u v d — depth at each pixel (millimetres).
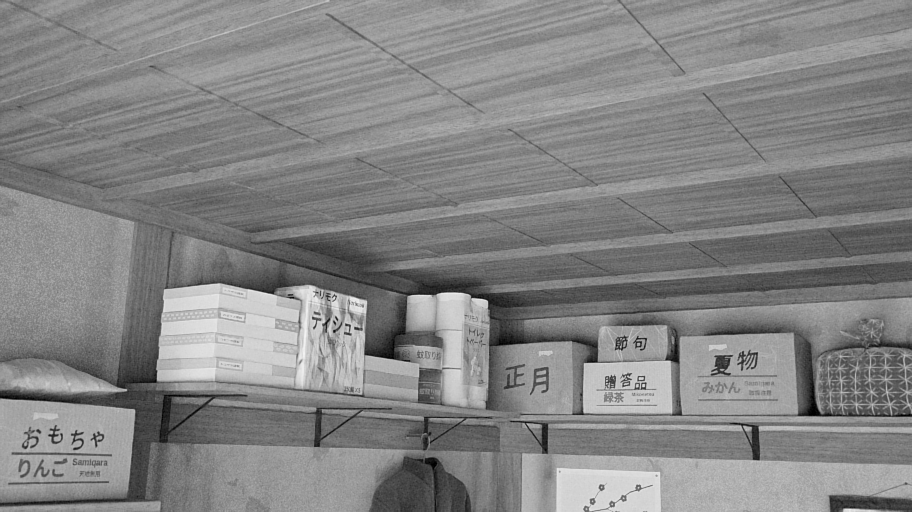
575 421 2959
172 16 1161
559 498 3187
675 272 2641
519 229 2215
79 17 1172
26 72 1354
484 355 2791
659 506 2991
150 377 2053
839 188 1804
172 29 1198
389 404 2320
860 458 2686
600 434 3139
